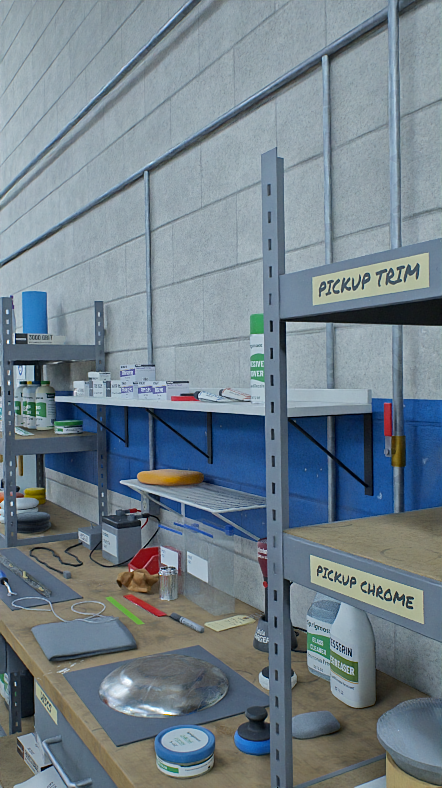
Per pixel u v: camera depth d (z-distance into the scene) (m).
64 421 2.938
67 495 3.407
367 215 1.532
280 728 1.008
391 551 0.889
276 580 1.008
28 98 3.829
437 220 1.362
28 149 3.854
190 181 2.236
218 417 2.118
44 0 3.533
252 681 1.458
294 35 1.744
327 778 1.069
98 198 2.879
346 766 1.135
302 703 1.356
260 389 1.583
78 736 1.348
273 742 1.025
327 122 1.615
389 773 0.948
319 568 0.924
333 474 1.631
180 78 2.278
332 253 1.626
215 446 2.138
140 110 2.555
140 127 2.559
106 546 2.455
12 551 2.591
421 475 1.414
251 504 1.804
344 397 1.539
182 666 1.433
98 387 2.482
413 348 1.425
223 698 1.374
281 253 1.032
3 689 3.157
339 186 1.611
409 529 1.013
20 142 3.994
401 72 1.435
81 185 3.124
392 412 1.481
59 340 3.130
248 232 1.948
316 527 1.037
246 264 1.961
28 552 2.588
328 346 1.626
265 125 1.864
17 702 2.714
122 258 2.736
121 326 2.762
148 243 2.487
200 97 2.166
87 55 3.018
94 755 1.247
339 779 1.063
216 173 2.093
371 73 1.511
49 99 3.502
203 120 2.153
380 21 1.461
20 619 1.862
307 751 1.182
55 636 1.660
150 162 2.439
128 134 2.656
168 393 1.980
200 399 1.769
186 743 1.138
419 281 0.760
